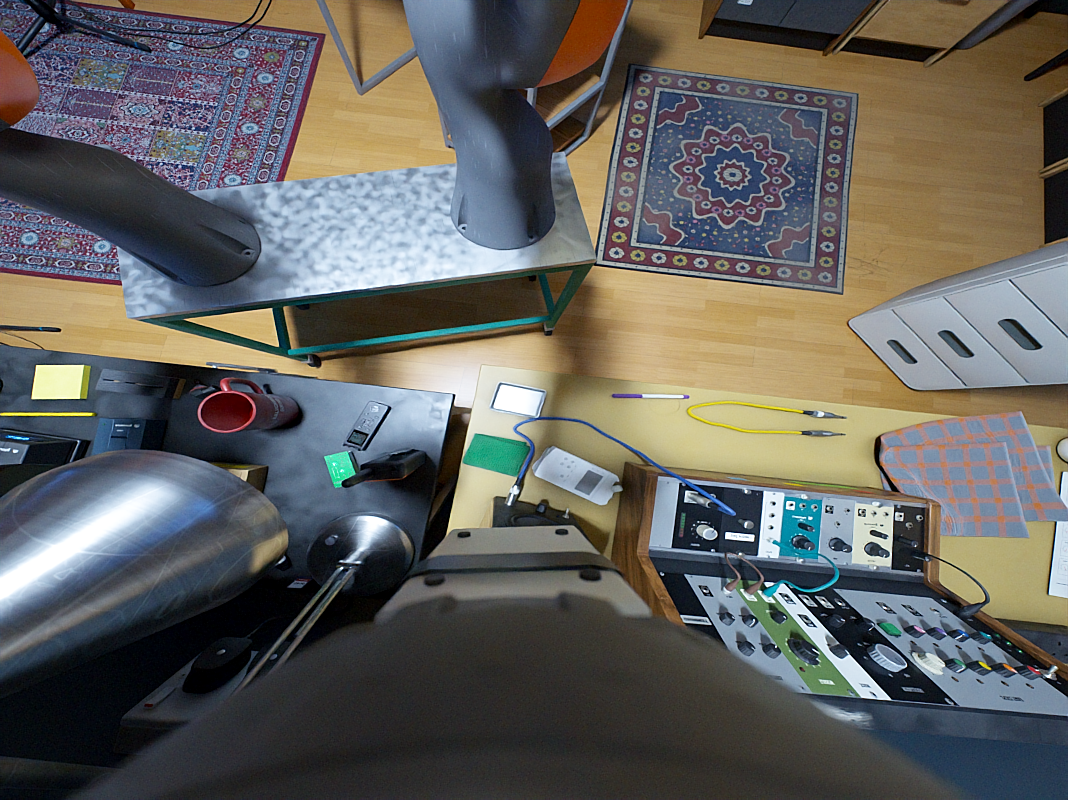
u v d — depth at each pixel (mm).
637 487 458
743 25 1443
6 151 374
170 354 1244
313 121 1375
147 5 1409
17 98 338
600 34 311
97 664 364
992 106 1506
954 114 1493
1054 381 977
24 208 1283
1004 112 1504
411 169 676
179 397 501
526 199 548
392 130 1383
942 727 281
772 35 1467
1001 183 1461
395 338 1076
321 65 1406
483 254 661
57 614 108
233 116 1360
